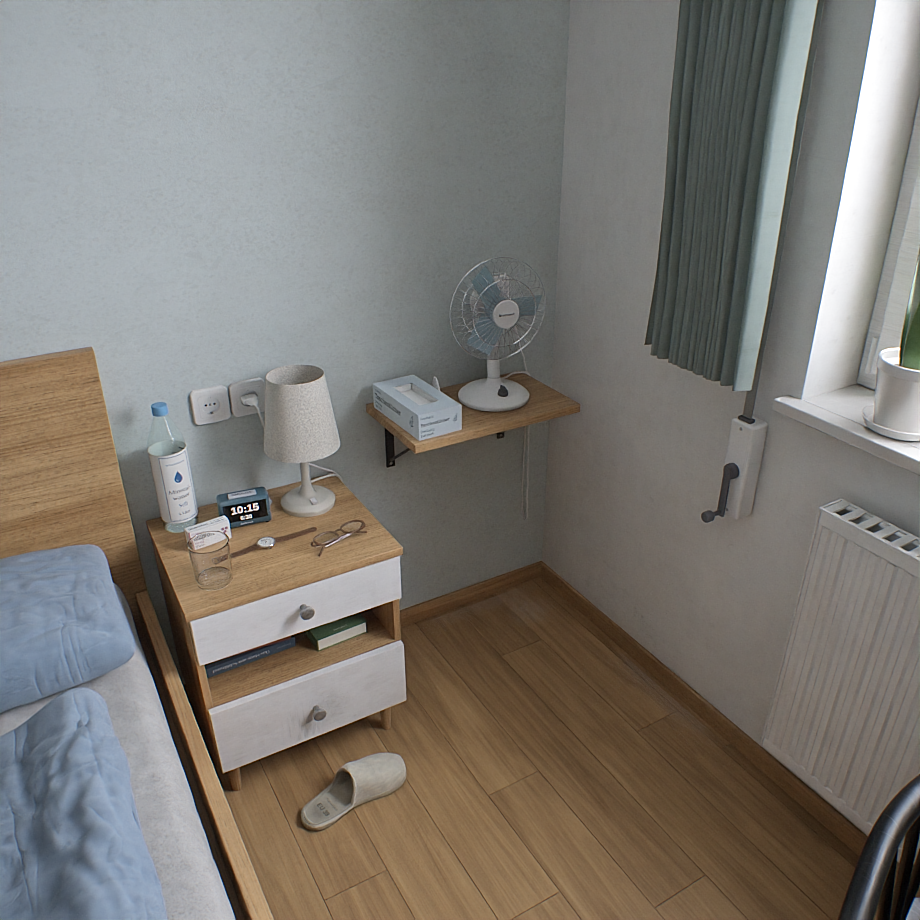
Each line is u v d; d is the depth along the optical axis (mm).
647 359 1856
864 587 1362
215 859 1316
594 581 2269
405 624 2297
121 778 1058
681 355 1561
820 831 1667
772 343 1529
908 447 1313
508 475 2284
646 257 1778
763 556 1679
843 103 1280
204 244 1599
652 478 1941
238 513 1714
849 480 1447
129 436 1678
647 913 1509
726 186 1364
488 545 2356
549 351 2177
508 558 2422
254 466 1859
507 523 2360
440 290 1925
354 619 1808
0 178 1369
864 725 1429
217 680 1672
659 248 1600
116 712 1328
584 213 1929
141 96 1432
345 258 1767
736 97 1298
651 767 1833
